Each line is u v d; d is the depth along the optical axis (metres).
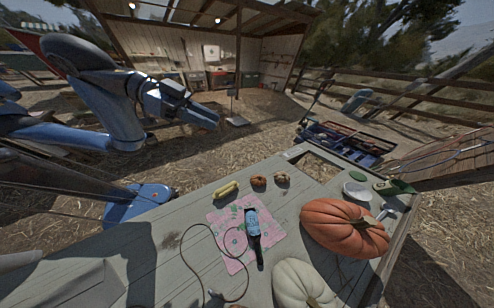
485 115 3.132
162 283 0.356
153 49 3.475
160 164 1.684
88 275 0.357
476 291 0.857
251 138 2.300
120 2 2.412
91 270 0.362
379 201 0.592
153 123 0.264
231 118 2.810
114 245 0.420
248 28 4.008
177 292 0.344
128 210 0.971
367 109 3.723
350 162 0.797
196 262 0.394
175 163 1.711
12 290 0.335
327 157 0.839
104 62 0.170
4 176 0.471
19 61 3.959
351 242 0.322
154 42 3.379
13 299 0.323
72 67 0.157
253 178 0.615
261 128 2.629
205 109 0.257
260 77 5.801
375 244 0.318
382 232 0.331
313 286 0.292
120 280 0.357
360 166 0.761
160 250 0.414
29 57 3.991
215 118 0.276
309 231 0.420
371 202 0.586
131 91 0.183
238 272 0.380
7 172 0.472
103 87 0.179
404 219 0.517
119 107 0.229
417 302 0.807
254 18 3.232
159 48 3.425
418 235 1.121
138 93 0.190
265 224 0.489
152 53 3.418
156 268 0.380
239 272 0.380
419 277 0.901
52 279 0.353
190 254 0.409
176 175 1.547
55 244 0.965
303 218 0.444
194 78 4.190
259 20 3.476
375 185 0.642
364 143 1.822
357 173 0.718
